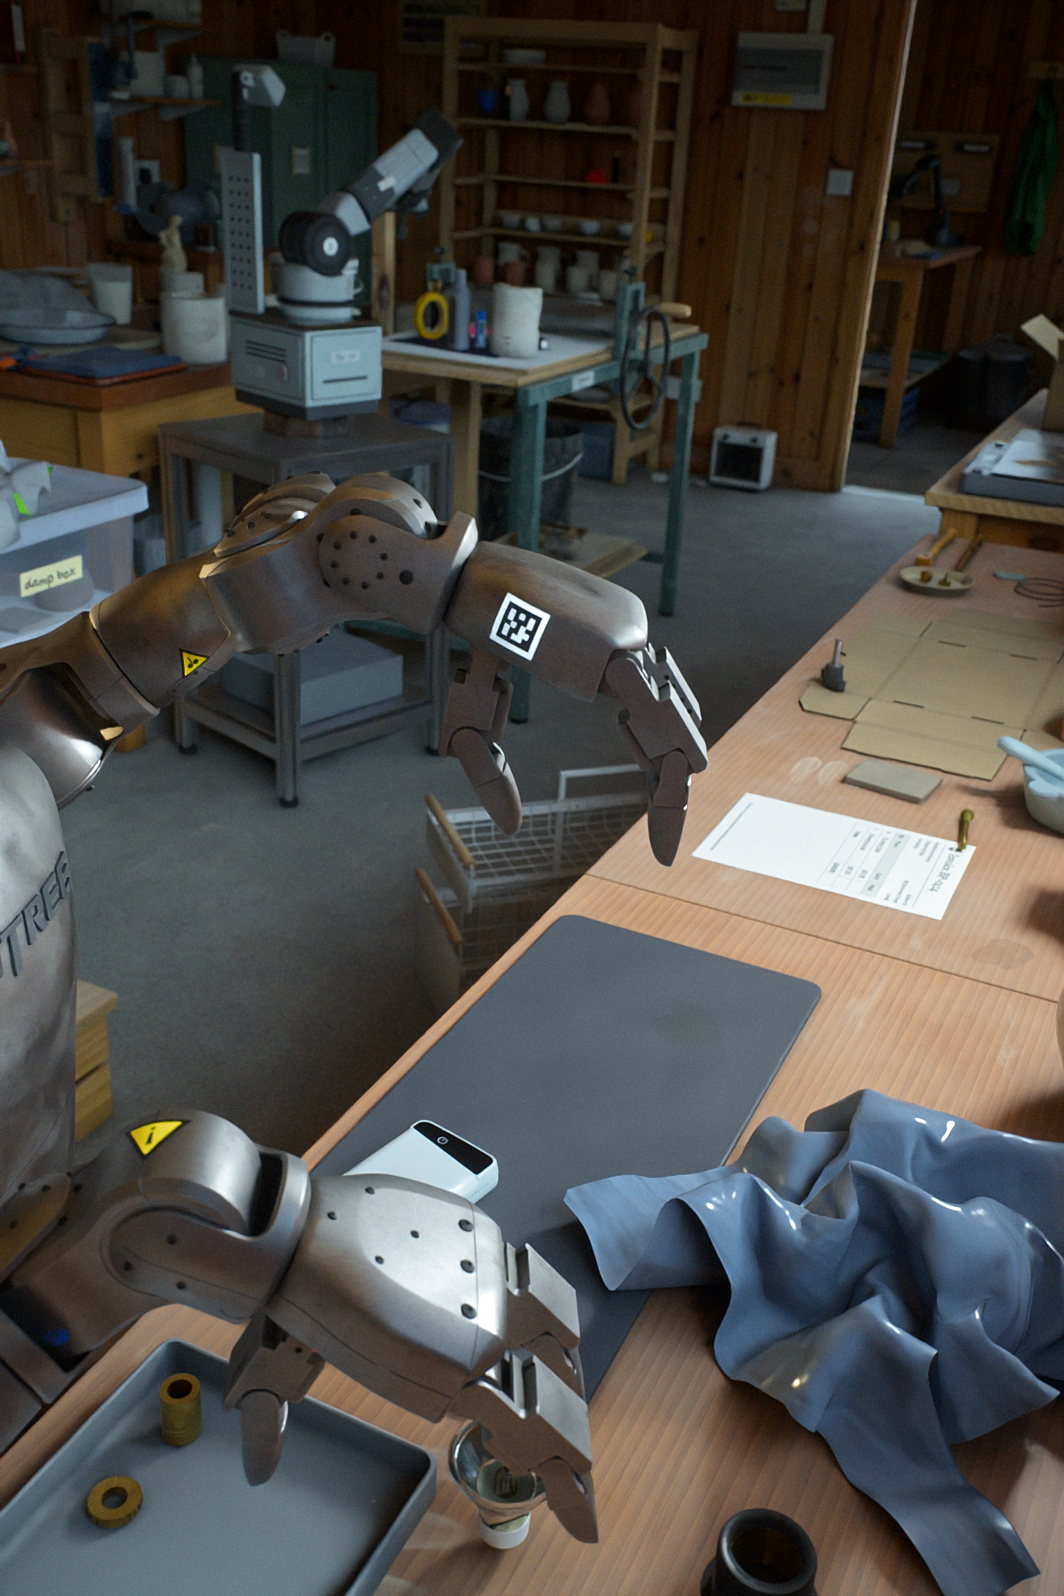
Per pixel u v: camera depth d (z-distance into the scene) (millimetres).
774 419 6266
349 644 3477
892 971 1090
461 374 3407
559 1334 585
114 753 3449
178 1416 667
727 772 1404
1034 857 1275
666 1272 756
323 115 6160
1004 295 7923
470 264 6613
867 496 6247
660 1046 978
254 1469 570
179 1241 496
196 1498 651
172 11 5610
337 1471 667
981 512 2329
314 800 3278
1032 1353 734
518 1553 638
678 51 5909
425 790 3357
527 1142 880
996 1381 680
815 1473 684
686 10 5843
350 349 3045
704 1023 1006
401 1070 946
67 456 3235
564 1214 825
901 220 8014
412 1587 622
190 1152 508
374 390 3126
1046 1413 724
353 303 3048
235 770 3400
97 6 5524
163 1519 641
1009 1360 676
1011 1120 934
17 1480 659
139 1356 725
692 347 4243
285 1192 515
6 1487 656
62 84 5394
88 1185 521
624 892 1177
